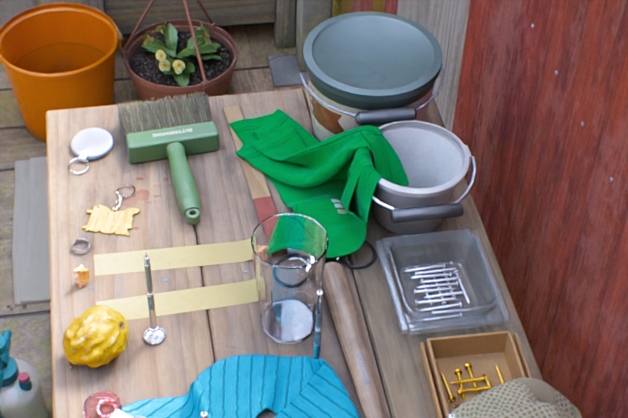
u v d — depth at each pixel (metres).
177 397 1.353
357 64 1.580
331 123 1.600
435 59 1.588
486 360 1.401
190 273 1.492
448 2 2.001
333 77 1.558
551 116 1.556
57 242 1.523
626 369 1.405
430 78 1.559
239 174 1.624
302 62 3.033
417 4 2.179
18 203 2.679
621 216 1.372
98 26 2.841
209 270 1.496
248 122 1.694
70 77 2.658
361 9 2.679
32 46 2.865
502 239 1.834
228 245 1.528
